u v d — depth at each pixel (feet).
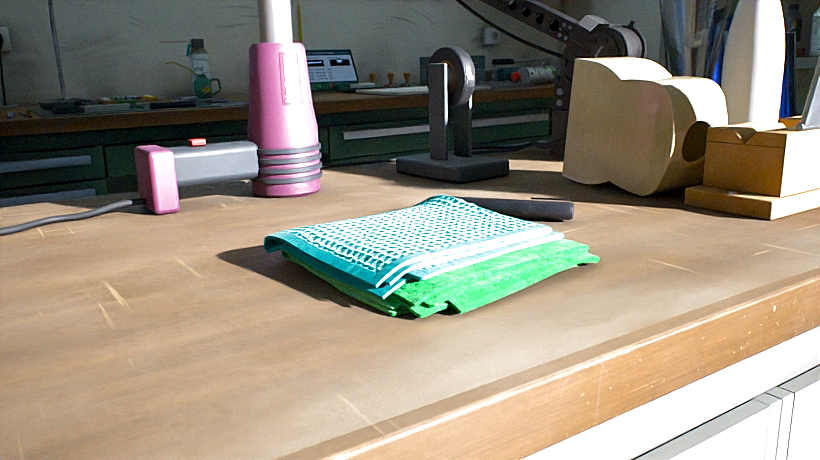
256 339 1.265
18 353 1.230
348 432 0.943
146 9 8.153
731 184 2.194
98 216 2.322
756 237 1.862
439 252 1.473
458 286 1.393
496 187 2.654
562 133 3.344
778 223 2.004
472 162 2.811
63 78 7.611
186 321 1.362
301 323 1.336
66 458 0.898
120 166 6.297
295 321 1.347
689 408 1.423
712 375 1.448
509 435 1.062
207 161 2.413
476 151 3.493
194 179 2.401
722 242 1.822
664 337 1.245
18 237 2.064
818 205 2.175
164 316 1.391
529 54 11.600
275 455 0.892
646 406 1.335
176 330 1.317
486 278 1.440
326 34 9.487
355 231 1.666
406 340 1.244
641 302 1.402
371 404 1.017
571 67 3.269
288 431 0.949
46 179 5.981
